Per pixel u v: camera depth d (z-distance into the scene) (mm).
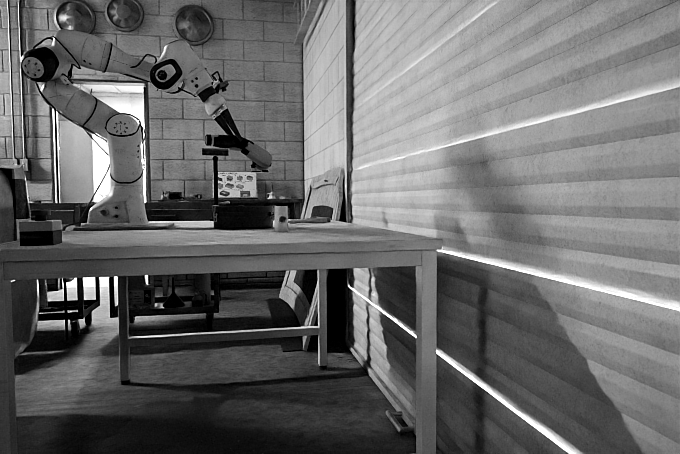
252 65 5396
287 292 4359
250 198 4900
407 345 2059
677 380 809
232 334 2590
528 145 1223
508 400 1317
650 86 877
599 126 985
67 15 4995
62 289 5211
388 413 2064
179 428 2011
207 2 5282
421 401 1305
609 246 966
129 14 5100
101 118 1855
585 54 1034
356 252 1249
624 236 926
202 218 3444
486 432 1414
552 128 1130
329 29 3988
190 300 3878
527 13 1240
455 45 1634
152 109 5232
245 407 2211
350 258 1246
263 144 5457
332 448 1841
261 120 5441
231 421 2072
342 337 3326
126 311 2479
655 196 857
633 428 903
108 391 2407
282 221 1628
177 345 3166
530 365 1223
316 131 4712
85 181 6178
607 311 959
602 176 985
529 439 1206
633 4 909
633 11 912
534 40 1211
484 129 1455
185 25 5208
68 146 6124
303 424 2040
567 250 1096
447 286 1681
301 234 1495
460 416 1591
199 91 1806
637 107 893
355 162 3001
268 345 3153
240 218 1768
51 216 3269
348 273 3151
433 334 1301
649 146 869
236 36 5352
